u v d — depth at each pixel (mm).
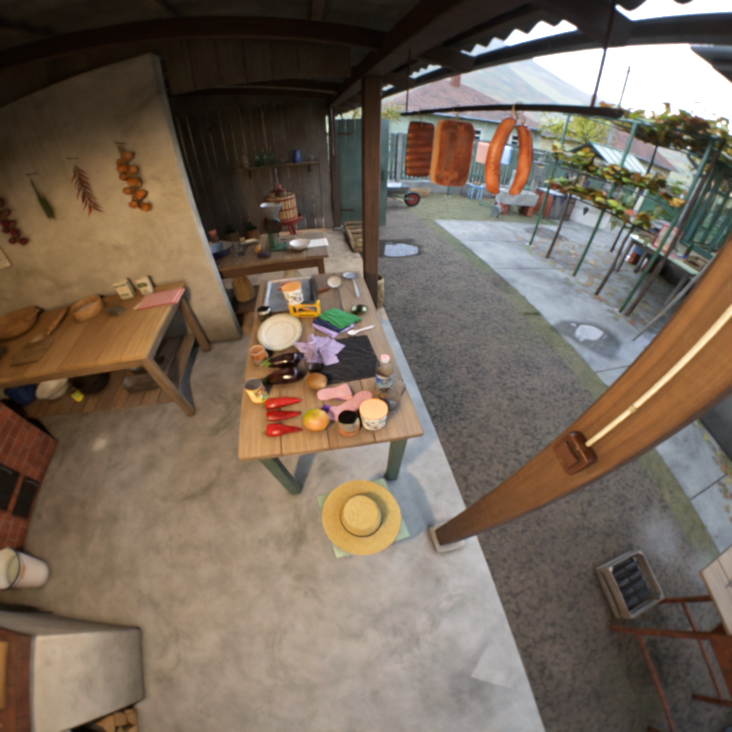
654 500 1514
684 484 1563
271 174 3835
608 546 1342
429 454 1865
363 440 1129
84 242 1565
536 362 2496
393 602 1216
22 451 1386
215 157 3411
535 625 1073
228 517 1518
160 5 469
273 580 1277
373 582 1295
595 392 2240
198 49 899
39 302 1768
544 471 542
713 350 215
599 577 1199
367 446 1907
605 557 1296
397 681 908
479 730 684
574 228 5817
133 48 771
